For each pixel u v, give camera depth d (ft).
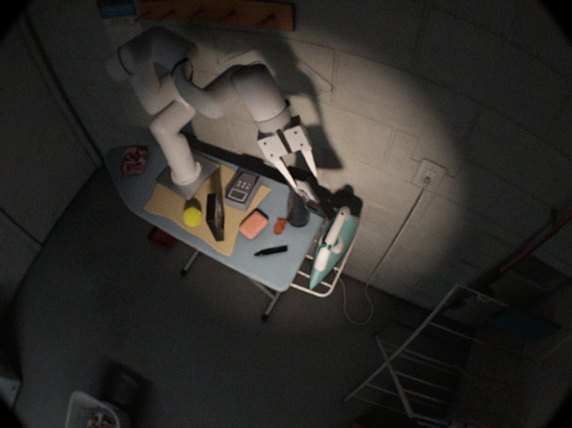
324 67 2.570
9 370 4.353
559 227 2.053
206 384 5.087
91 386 4.856
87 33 3.440
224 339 5.559
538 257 2.871
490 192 2.671
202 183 3.773
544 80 1.456
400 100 2.463
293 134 2.051
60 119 5.888
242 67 1.816
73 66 4.450
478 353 4.671
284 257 3.310
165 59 1.929
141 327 5.639
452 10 1.531
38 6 3.114
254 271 3.237
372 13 1.895
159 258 6.443
